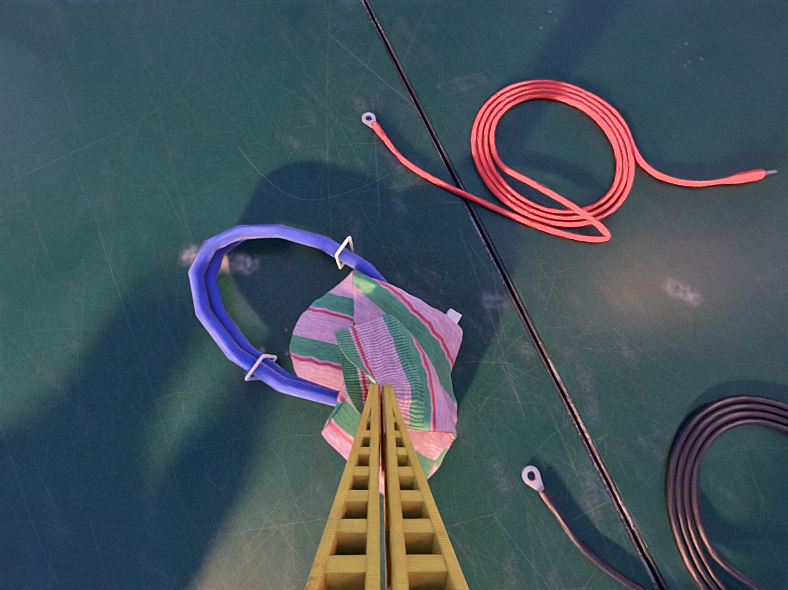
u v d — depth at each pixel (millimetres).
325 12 292
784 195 266
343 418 171
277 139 253
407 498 82
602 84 287
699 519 192
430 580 66
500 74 283
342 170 249
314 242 211
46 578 172
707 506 200
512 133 267
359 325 192
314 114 261
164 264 222
